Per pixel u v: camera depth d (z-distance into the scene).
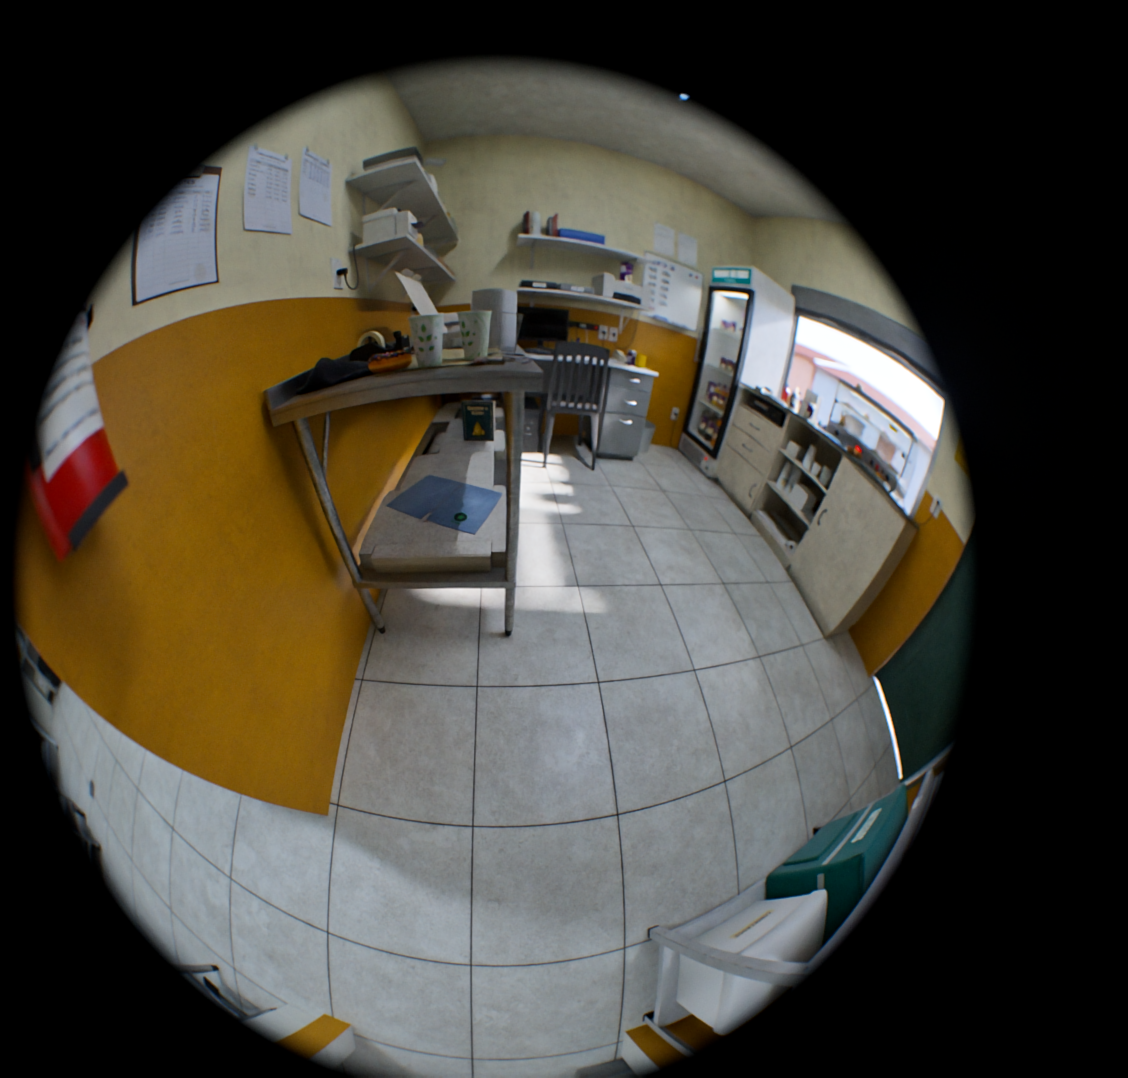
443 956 0.383
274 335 0.430
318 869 0.520
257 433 0.471
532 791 0.748
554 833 0.656
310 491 0.722
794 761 0.620
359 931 0.402
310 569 0.742
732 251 0.973
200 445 0.315
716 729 0.805
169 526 0.269
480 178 0.931
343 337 0.747
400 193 0.501
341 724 0.853
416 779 0.769
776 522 1.523
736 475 1.768
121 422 0.123
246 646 0.471
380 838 0.630
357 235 0.582
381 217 0.509
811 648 0.947
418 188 0.530
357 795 0.714
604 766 0.783
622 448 2.123
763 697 0.845
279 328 0.438
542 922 0.466
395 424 1.392
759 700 0.841
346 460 0.923
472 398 2.200
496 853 0.622
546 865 0.590
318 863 0.535
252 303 0.317
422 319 0.437
